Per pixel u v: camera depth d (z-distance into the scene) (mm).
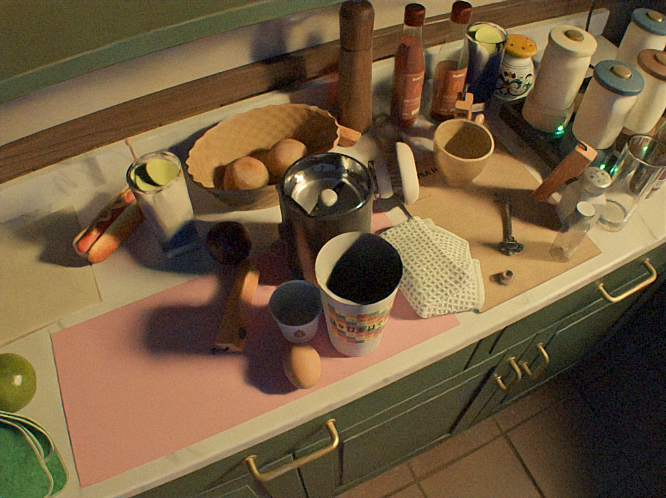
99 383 603
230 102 842
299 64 819
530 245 713
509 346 857
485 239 720
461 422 1240
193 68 761
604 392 1518
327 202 599
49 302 666
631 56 801
